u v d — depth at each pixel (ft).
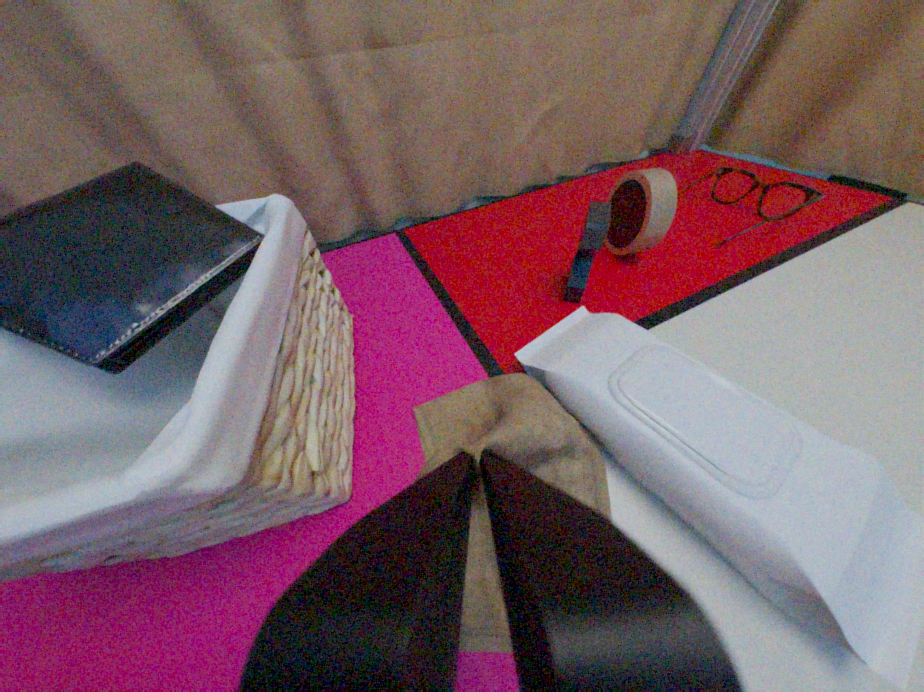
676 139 1.867
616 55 1.386
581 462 0.627
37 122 0.842
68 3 0.704
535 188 1.886
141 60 0.814
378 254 1.354
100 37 0.755
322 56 0.976
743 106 1.718
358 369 0.899
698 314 0.946
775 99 1.619
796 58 1.489
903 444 0.639
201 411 0.300
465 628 0.495
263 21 0.894
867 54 1.304
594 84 1.455
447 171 1.427
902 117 1.312
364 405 0.811
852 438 0.656
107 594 0.567
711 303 0.975
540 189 1.713
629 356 0.680
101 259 0.492
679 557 0.539
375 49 1.053
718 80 1.680
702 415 0.558
